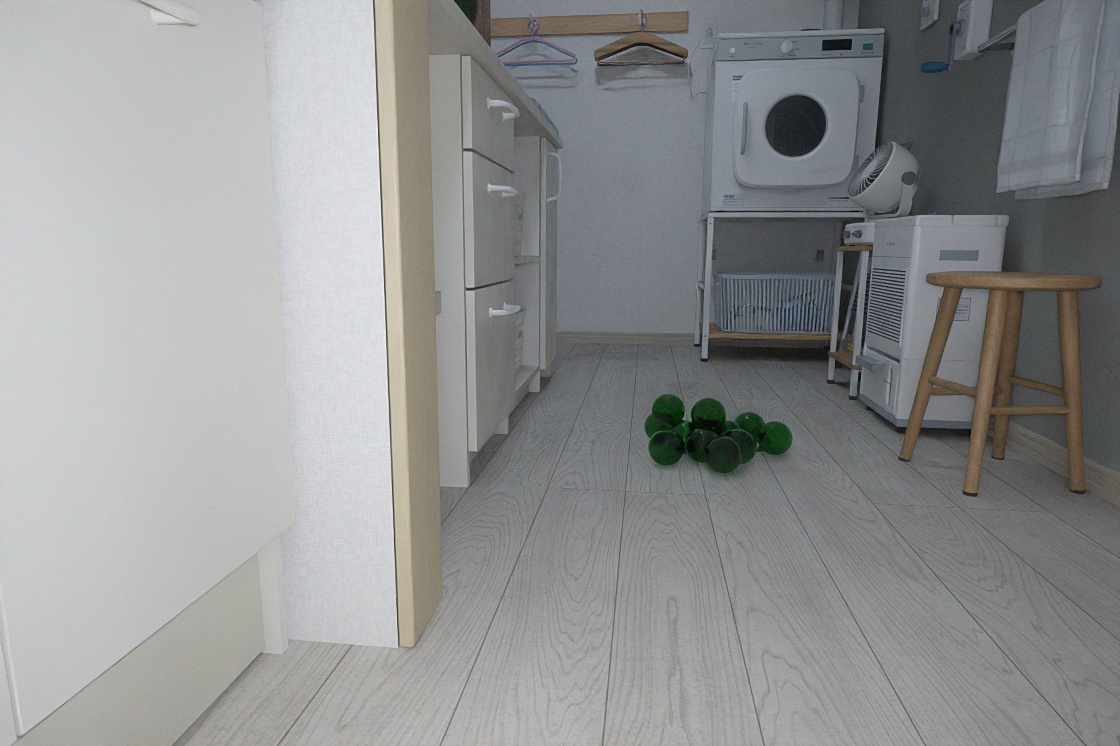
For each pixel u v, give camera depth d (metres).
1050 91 1.412
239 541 0.699
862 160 2.768
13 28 0.436
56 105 0.469
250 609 0.796
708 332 2.953
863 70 2.709
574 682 0.779
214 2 0.634
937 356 1.520
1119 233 1.351
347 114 0.735
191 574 0.626
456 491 1.383
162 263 0.576
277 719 0.715
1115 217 1.363
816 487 1.418
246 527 0.711
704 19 3.201
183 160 0.599
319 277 0.772
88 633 0.510
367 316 0.773
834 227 3.252
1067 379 1.374
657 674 0.794
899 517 1.262
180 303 0.600
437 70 1.266
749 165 2.786
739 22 3.185
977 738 0.693
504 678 0.785
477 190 1.333
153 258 0.566
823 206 2.818
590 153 3.373
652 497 1.356
